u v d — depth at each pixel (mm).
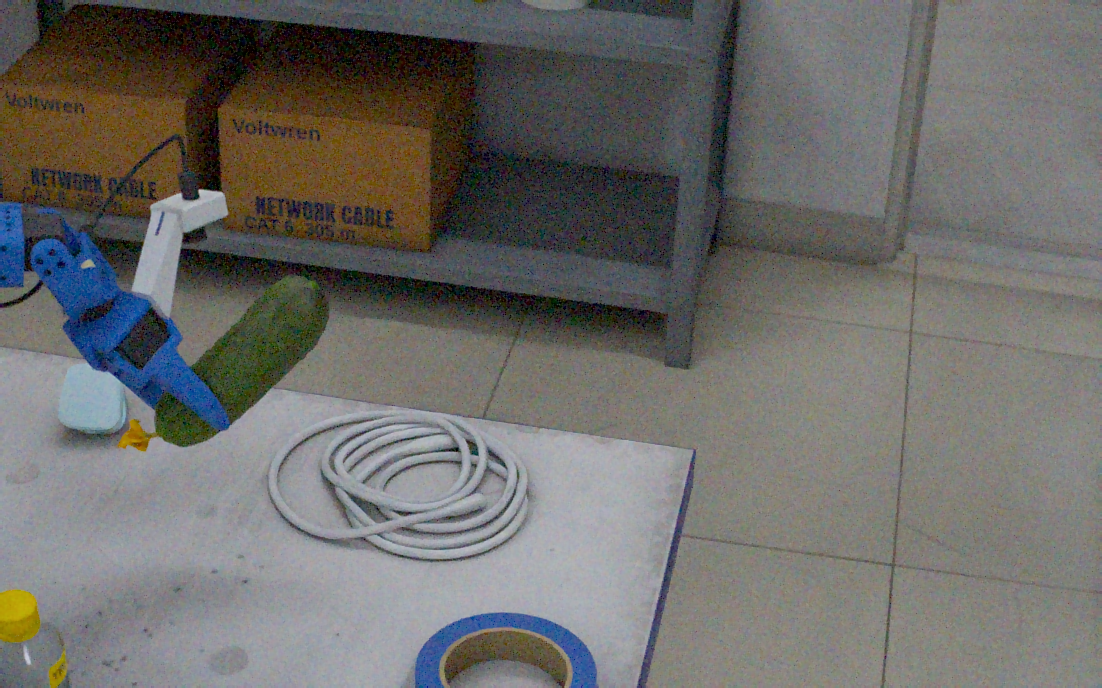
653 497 1381
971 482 2713
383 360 2910
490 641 1217
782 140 3136
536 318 3032
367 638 1238
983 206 3429
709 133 2723
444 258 2936
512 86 3175
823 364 2958
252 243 2955
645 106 3150
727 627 2427
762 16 3029
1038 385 2936
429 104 2906
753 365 2946
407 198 2902
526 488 1366
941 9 4225
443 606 1269
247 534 1322
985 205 3433
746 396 2874
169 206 1206
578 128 3193
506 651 1223
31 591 1255
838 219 3187
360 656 1222
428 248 2942
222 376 1234
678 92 3125
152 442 1407
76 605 1247
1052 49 4072
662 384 2891
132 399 1453
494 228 3022
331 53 3052
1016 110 3789
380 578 1290
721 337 3010
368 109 2883
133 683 1187
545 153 3229
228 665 1207
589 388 2873
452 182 3067
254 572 1288
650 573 1308
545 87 3165
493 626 1216
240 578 1281
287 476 1381
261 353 1236
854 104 3078
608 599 1283
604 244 2995
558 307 3063
